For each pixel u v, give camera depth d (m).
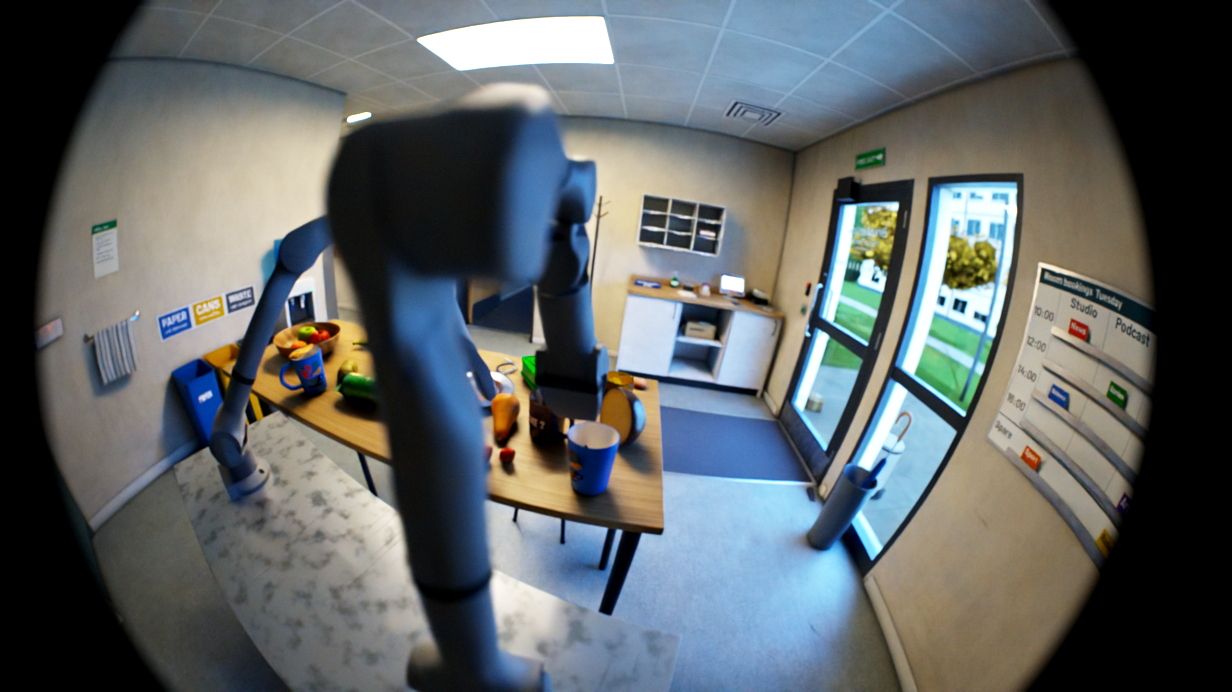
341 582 0.277
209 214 1.113
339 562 0.304
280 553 0.267
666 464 2.093
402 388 0.100
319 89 1.679
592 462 0.515
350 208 0.081
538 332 3.855
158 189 0.636
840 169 2.006
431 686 0.139
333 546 0.323
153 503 0.526
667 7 1.079
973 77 0.516
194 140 0.790
